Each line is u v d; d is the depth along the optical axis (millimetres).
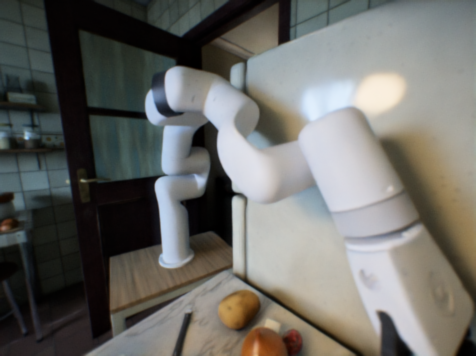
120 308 522
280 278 468
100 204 1216
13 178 1455
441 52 248
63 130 1063
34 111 1496
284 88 403
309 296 419
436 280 188
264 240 489
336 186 206
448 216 261
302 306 435
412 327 166
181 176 692
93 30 1111
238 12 1209
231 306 385
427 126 264
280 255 460
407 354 192
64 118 1061
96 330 1275
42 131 1537
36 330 1245
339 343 385
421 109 266
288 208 430
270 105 431
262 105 445
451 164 253
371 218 189
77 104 1093
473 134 238
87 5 1080
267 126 443
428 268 187
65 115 1063
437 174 263
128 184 1320
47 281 1648
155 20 1867
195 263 706
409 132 278
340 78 330
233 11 1210
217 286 504
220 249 799
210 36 1450
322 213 378
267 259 489
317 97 359
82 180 1120
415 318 165
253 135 474
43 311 1496
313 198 388
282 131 418
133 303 538
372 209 188
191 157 630
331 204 220
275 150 253
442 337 167
